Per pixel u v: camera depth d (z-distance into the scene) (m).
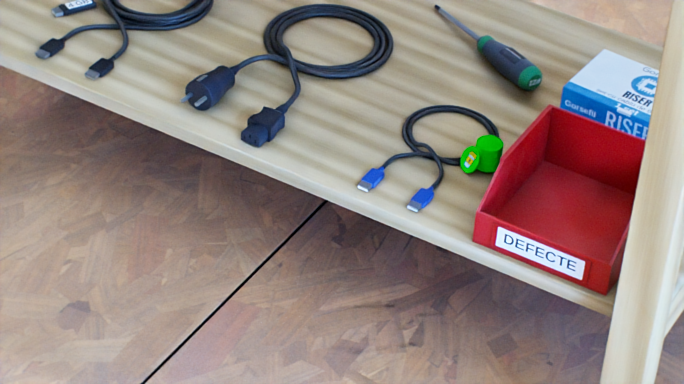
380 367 2.050
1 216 2.217
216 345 2.062
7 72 2.451
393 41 2.197
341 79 2.130
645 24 2.631
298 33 2.199
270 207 2.259
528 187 1.984
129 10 2.191
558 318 2.130
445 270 2.185
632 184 1.978
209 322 2.091
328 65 2.150
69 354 2.038
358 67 2.140
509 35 2.222
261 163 2.004
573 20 2.256
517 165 1.946
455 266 2.192
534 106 2.109
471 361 2.065
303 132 2.045
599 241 1.919
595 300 1.858
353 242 2.216
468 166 1.994
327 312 2.116
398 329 2.100
